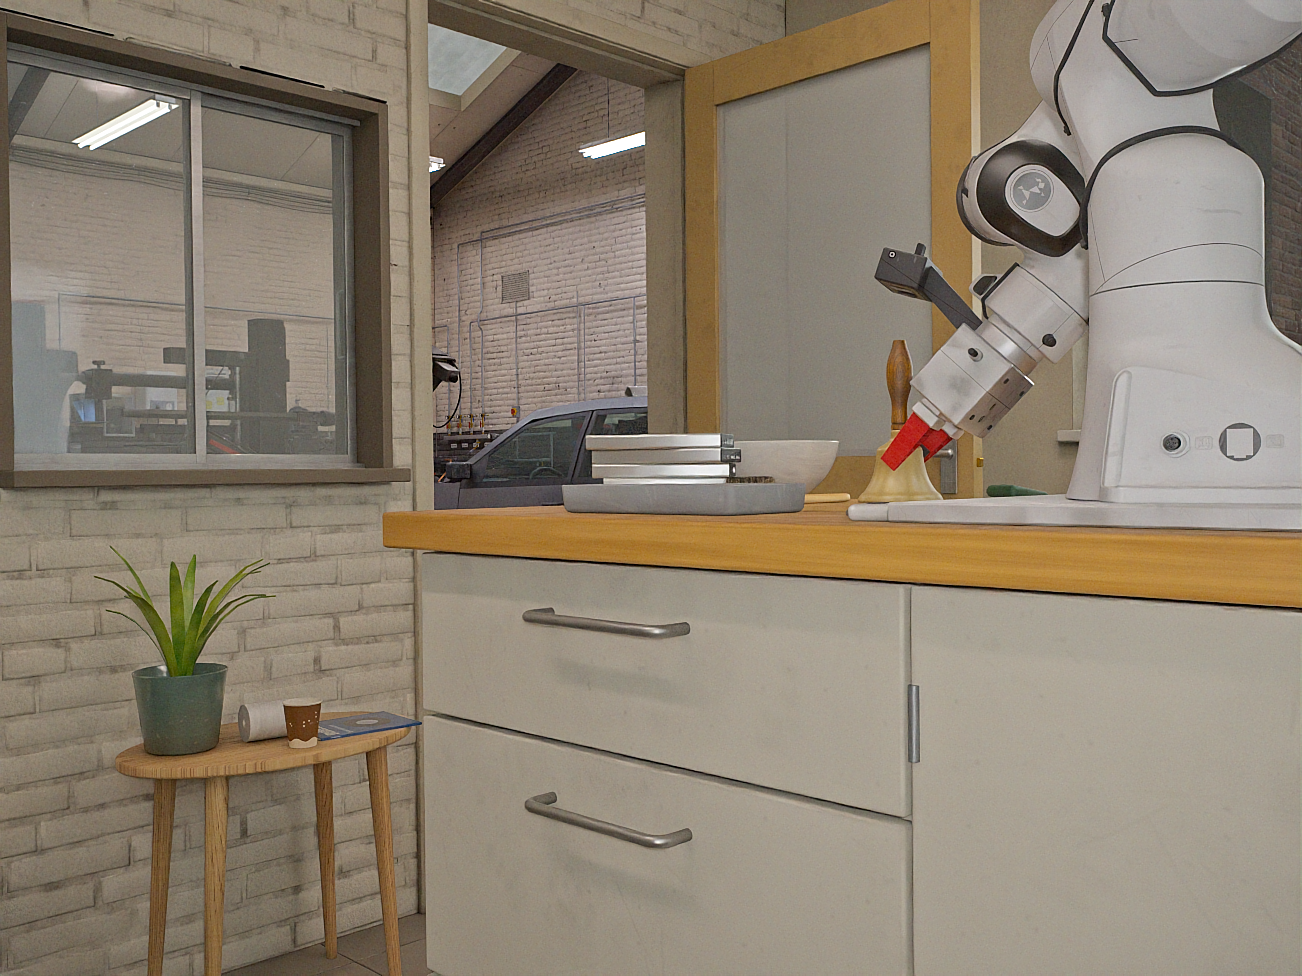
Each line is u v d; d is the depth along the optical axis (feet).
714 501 3.232
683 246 11.194
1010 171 3.550
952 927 2.558
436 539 3.672
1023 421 10.310
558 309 39.171
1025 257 3.740
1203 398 2.495
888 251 3.894
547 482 23.889
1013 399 3.916
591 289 38.365
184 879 7.733
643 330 36.754
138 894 7.527
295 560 8.290
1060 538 2.269
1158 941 2.252
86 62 7.525
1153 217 2.582
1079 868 2.358
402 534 3.799
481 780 3.698
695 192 10.901
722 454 4.047
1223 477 2.477
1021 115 10.274
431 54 36.587
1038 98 10.164
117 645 7.428
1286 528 2.153
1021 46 10.263
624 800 3.255
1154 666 2.249
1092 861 2.339
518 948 3.585
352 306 8.961
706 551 2.898
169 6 7.644
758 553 2.785
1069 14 2.806
